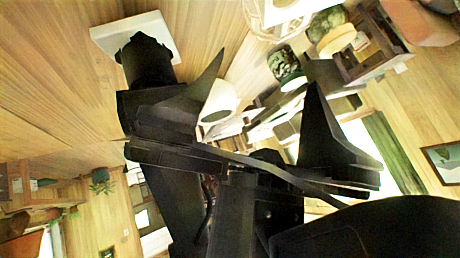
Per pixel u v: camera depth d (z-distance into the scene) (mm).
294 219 89
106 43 202
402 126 1972
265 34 185
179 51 277
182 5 209
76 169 2981
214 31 264
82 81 264
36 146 394
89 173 3514
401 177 2022
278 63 361
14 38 179
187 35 253
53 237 2954
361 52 2152
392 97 1991
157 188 109
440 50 1616
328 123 132
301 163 157
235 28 273
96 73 259
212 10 229
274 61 357
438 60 1639
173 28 234
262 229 76
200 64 326
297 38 359
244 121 1993
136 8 193
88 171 3354
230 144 5034
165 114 80
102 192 3531
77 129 388
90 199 3422
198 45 279
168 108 81
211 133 2184
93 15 185
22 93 246
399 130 2003
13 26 169
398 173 2040
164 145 100
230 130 2391
